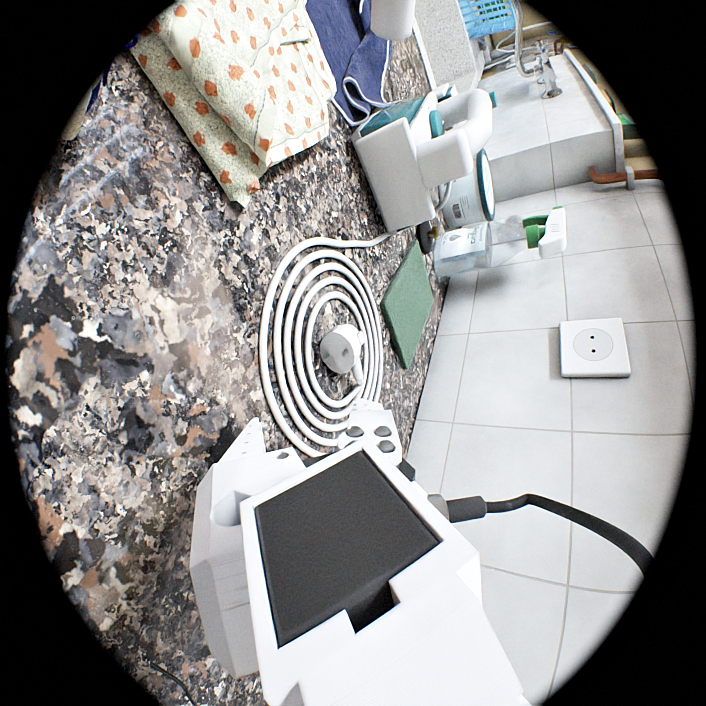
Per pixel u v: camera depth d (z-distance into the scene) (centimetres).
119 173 15.1
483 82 104.7
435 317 54.9
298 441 25.5
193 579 6.6
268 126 17.7
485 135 29.9
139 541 15.7
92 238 14.2
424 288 48.5
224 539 6.6
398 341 40.6
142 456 16.2
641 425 30.0
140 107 15.8
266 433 23.5
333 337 27.6
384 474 5.8
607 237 47.3
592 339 38.0
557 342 41.6
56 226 12.7
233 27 17.4
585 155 54.8
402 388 43.3
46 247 12.3
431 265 53.9
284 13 21.2
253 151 19.5
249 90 16.5
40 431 12.1
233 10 17.0
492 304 52.0
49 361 12.6
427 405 46.7
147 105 16.1
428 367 51.0
